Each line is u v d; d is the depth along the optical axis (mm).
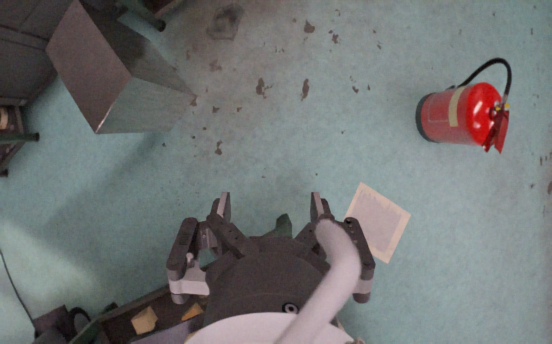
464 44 1316
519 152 1331
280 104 1385
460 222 1374
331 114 1377
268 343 103
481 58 1314
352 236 229
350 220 244
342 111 1373
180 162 1425
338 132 1380
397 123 1363
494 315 1395
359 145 1379
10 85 1087
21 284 1548
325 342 112
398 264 1404
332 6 1344
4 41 825
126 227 1462
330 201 1401
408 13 1325
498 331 1399
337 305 52
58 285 1520
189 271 207
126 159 1439
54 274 1516
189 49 1389
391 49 1342
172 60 1396
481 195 1360
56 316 1374
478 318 1401
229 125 1402
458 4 1303
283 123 1390
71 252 1495
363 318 1430
